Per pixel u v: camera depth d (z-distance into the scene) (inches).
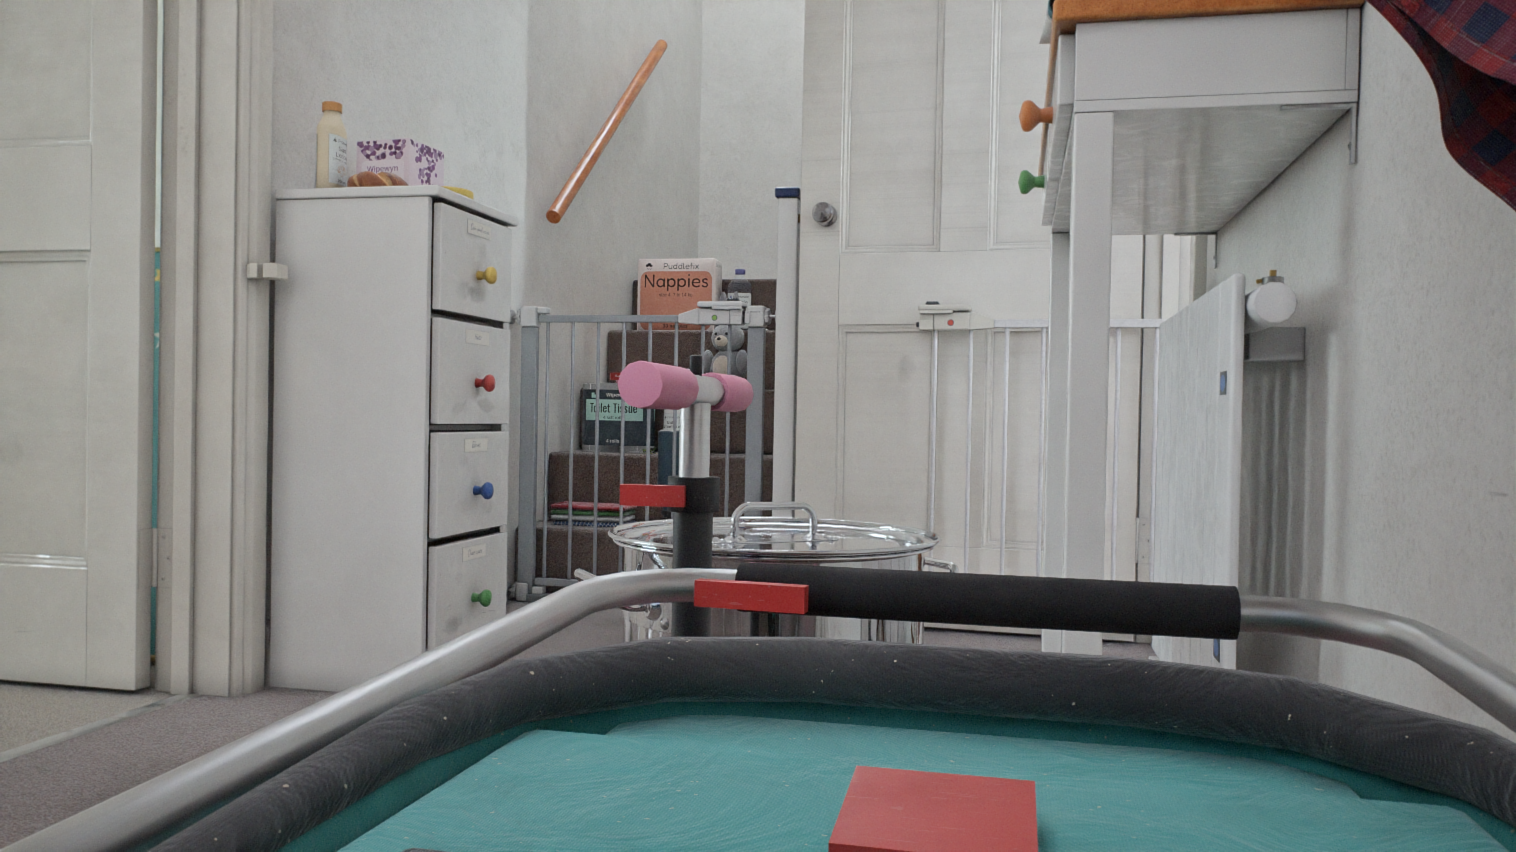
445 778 17.26
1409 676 31.38
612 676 19.71
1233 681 18.60
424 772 16.82
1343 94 37.19
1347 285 38.11
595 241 138.67
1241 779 17.90
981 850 12.92
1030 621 26.71
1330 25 37.25
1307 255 43.47
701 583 27.52
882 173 104.77
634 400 29.80
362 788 15.14
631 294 152.03
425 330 75.27
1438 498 29.54
